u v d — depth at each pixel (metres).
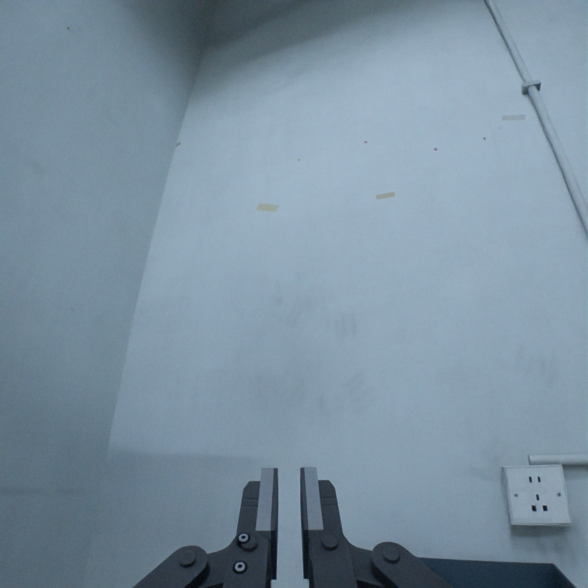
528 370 0.647
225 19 1.743
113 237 1.054
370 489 0.664
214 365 0.908
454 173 0.880
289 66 1.339
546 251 0.721
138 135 1.203
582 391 0.599
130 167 1.152
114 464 0.895
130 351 1.034
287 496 0.713
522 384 0.642
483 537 0.567
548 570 0.481
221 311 0.969
